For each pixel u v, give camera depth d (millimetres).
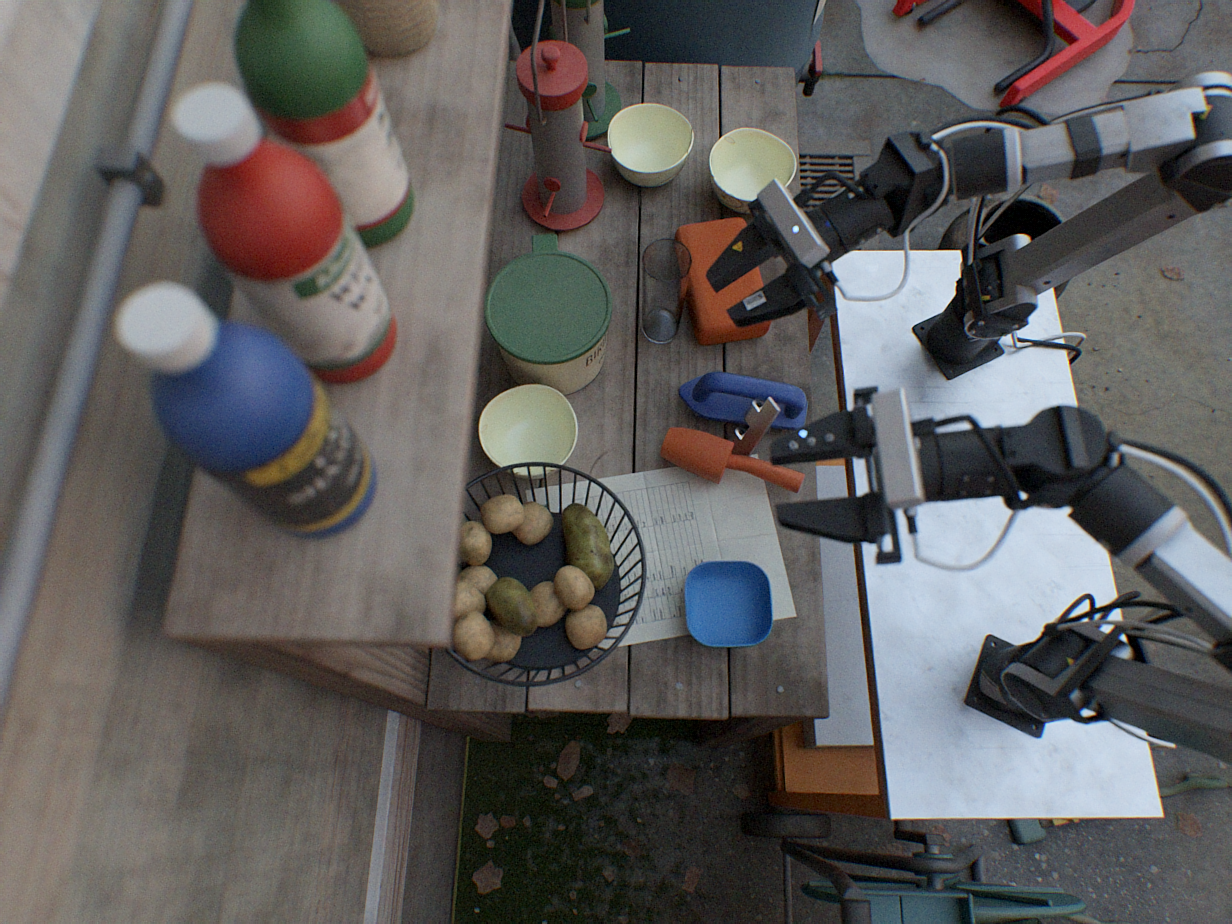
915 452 655
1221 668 1829
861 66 2406
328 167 544
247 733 751
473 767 1751
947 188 820
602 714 1789
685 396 1081
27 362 467
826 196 2196
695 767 1754
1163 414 2037
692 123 1277
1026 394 1126
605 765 1754
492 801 1729
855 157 2239
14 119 421
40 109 439
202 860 682
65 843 507
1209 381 2068
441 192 649
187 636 533
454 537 555
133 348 356
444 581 544
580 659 1001
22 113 427
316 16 476
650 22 1321
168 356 360
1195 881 1685
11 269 422
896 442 650
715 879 1681
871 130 2328
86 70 514
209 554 549
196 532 555
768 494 1073
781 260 1194
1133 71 2405
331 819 994
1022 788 956
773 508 1067
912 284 1183
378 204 590
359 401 588
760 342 1149
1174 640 770
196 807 675
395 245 632
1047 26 2345
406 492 565
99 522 538
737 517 1062
